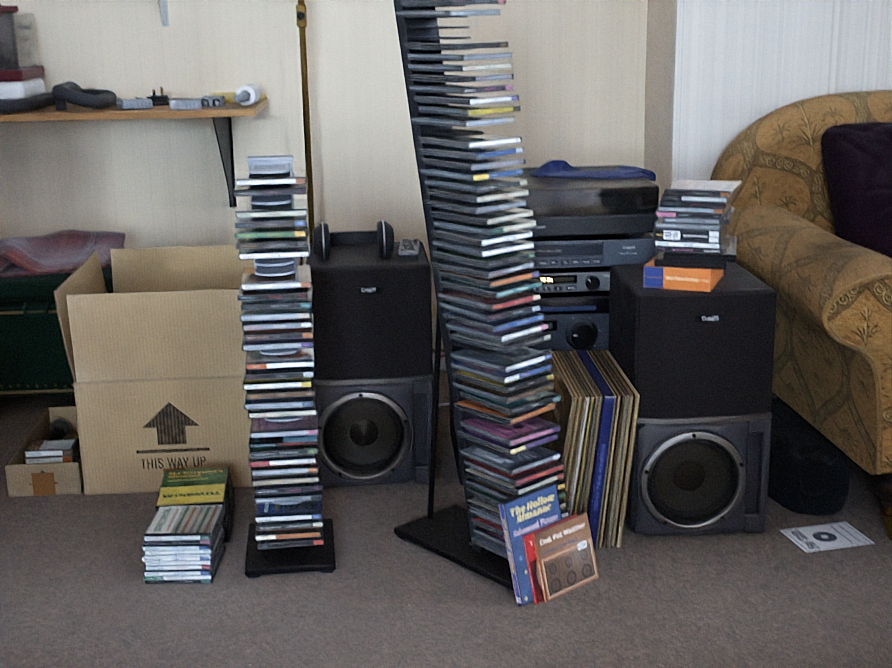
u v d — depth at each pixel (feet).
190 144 11.669
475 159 6.865
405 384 8.604
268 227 6.931
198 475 8.329
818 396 8.278
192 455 8.742
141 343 8.477
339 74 11.589
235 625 6.878
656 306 7.452
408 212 11.978
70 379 10.357
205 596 7.223
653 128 11.521
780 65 10.695
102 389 8.562
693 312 7.462
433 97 6.993
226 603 7.133
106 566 7.635
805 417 8.556
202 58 11.468
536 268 8.645
